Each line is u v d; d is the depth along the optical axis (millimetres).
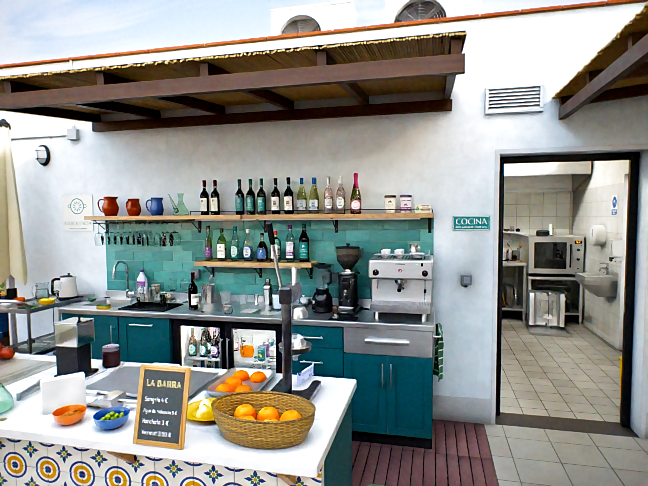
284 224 3977
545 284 7319
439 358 3283
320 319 3381
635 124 3316
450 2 4249
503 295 7859
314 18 4510
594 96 2750
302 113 3841
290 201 3777
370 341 3251
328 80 2263
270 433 1436
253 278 4077
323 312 3573
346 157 3825
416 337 3207
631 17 3280
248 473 1580
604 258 6118
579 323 6960
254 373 2068
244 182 4052
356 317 3409
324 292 3596
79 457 1743
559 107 3425
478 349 3674
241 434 1460
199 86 2426
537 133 3472
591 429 3579
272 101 3378
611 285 5684
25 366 2300
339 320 3332
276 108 3940
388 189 3761
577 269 6914
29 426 1643
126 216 4033
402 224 3740
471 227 3618
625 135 3336
